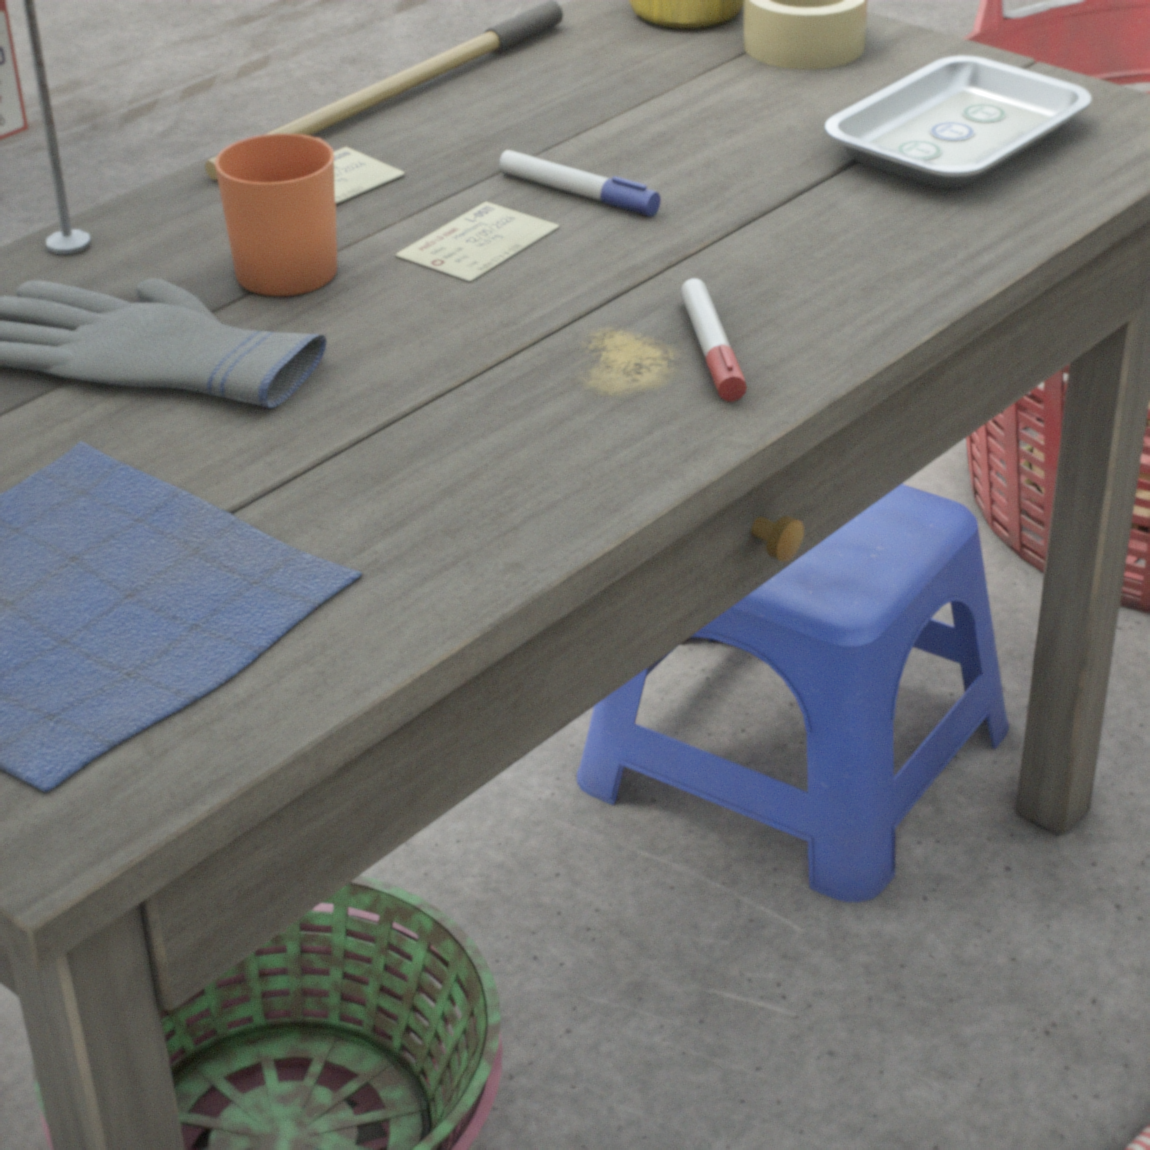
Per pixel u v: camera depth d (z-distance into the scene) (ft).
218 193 5.658
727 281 5.222
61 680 4.022
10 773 3.816
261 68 12.350
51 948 3.565
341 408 4.781
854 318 5.066
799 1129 6.183
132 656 4.076
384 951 6.210
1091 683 6.822
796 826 6.907
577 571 4.290
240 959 4.094
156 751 3.864
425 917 6.112
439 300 5.166
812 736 6.746
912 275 5.229
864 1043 6.436
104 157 11.442
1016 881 6.971
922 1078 6.324
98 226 5.518
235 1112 6.089
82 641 4.116
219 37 12.729
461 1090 5.791
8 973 4.063
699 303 5.016
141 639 4.118
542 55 6.348
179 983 3.986
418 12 12.983
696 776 7.059
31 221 10.859
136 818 3.722
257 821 3.838
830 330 5.023
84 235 5.432
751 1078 6.336
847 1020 6.509
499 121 5.985
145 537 4.390
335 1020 6.313
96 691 3.994
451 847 7.147
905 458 5.317
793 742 7.541
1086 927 6.801
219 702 3.971
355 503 4.485
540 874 7.037
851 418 4.869
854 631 6.576
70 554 4.342
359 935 6.294
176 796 3.766
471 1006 5.921
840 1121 6.203
